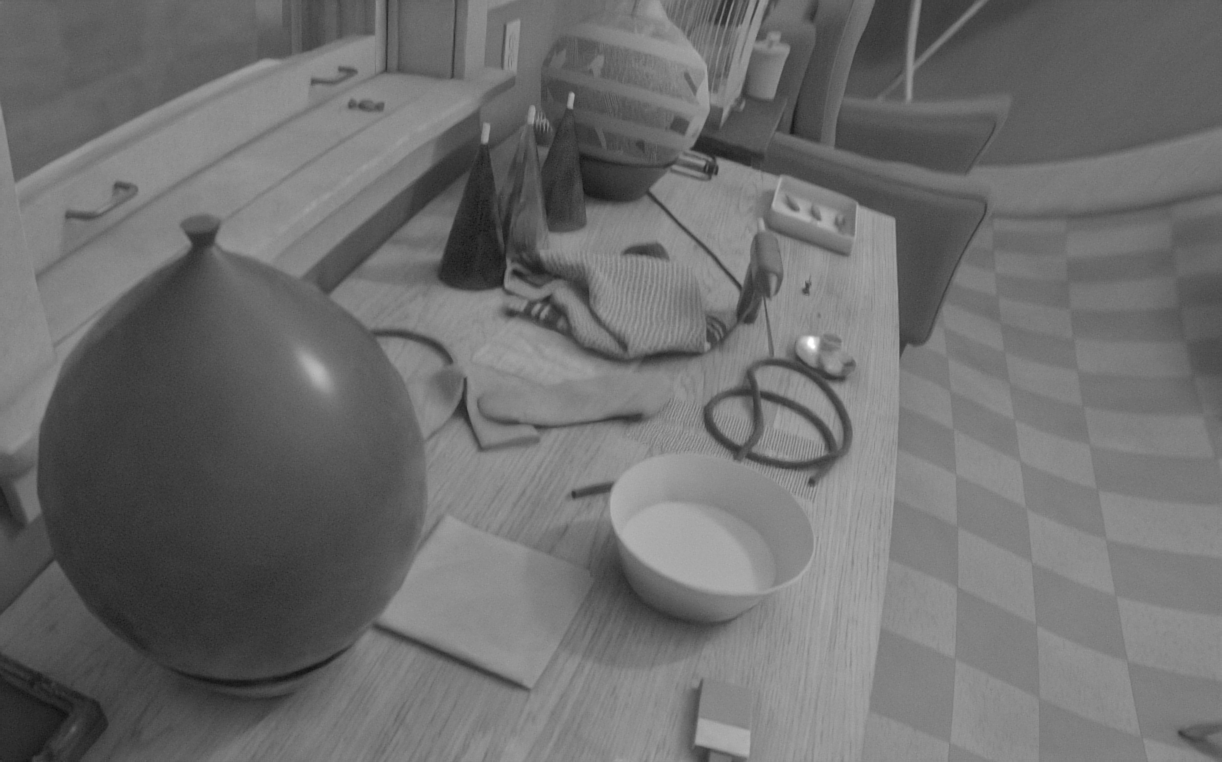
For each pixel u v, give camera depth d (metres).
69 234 0.784
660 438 0.861
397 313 1.005
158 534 0.445
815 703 0.661
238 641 0.492
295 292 0.456
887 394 0.931
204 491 0.435
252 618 0.478
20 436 0.620
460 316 1.001
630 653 0.690
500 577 0.734
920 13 2.933
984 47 2.939
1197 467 2.077
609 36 1.001
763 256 0.892
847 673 0.679
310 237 0.970
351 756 0.629
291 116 1.027
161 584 0.462
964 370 2.367
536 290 1.016
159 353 0.429
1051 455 2.122
